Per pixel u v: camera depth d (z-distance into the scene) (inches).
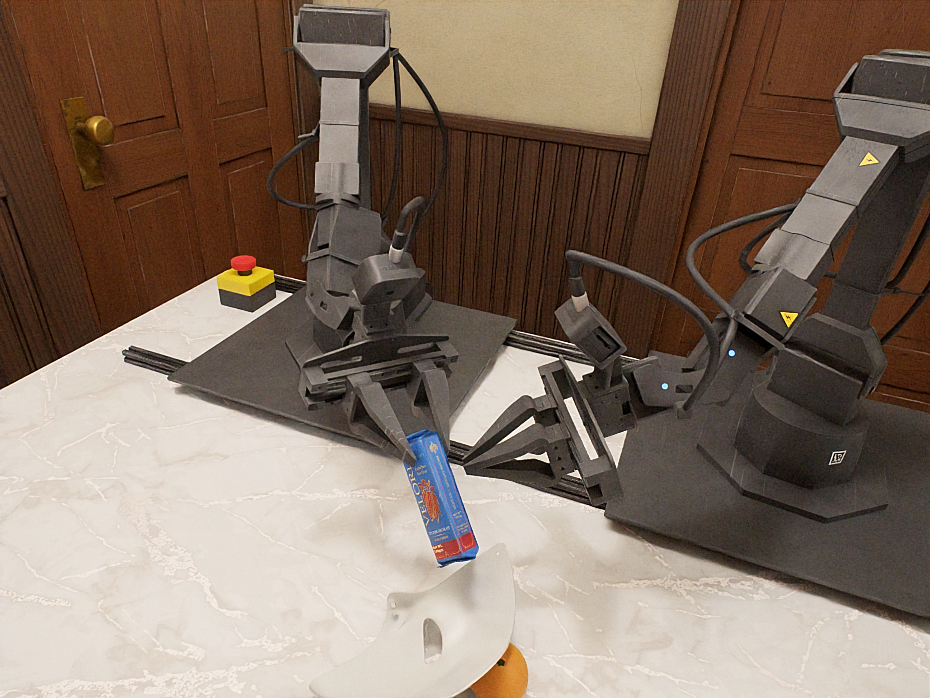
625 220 63.86
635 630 22.84
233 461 29.44
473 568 21.93
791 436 27.16
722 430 31.15
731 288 66.04
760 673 21.67
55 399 32.82
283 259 72.05
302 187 71.99
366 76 26.38
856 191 19.75
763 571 25.47
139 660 20.94
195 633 21.86
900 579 24.19
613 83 58.76
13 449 29.41
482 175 67.26
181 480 28.20
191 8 51.92
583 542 26.28
